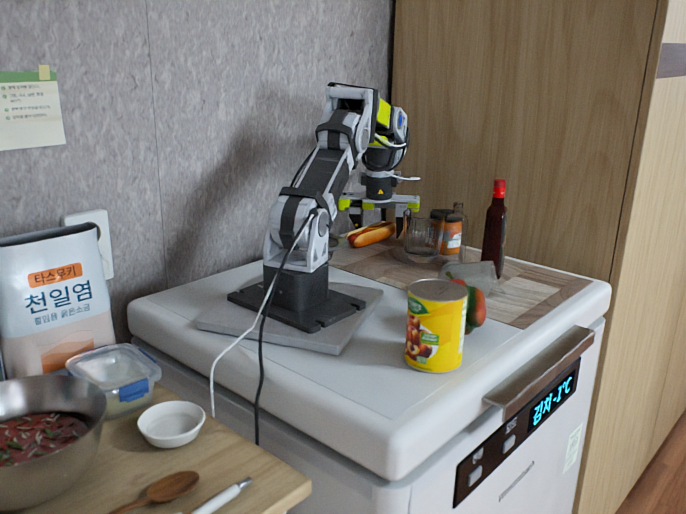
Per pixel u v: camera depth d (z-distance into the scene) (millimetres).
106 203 1014
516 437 927
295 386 780
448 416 749
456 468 798
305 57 1266
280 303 938
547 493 1127
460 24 1315
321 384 780
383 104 1132
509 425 894
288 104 1261
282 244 926
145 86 1017
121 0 954
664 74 1128
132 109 1010
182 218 1132
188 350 911
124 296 1079
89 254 879
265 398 813
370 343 887
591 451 1364
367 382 787
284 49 1219
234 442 781
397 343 889
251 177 1232
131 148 1024
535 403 955
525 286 1104
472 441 816
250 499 686
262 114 1216
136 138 1027
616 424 1481
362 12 1360
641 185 1183
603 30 1133
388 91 1491
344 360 839
